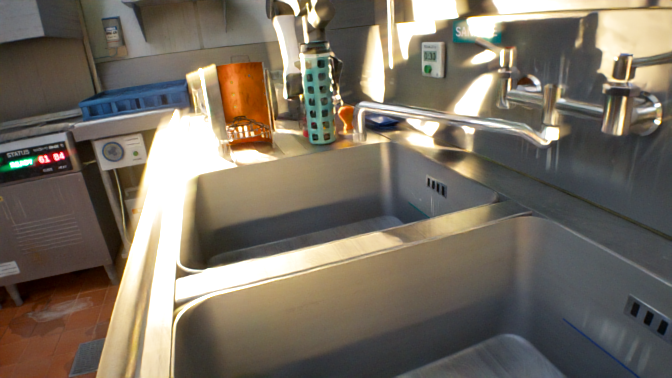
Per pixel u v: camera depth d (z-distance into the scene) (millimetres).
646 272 394
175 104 1791
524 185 641
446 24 809
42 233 1718
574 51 531
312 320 486
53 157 1615
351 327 512
